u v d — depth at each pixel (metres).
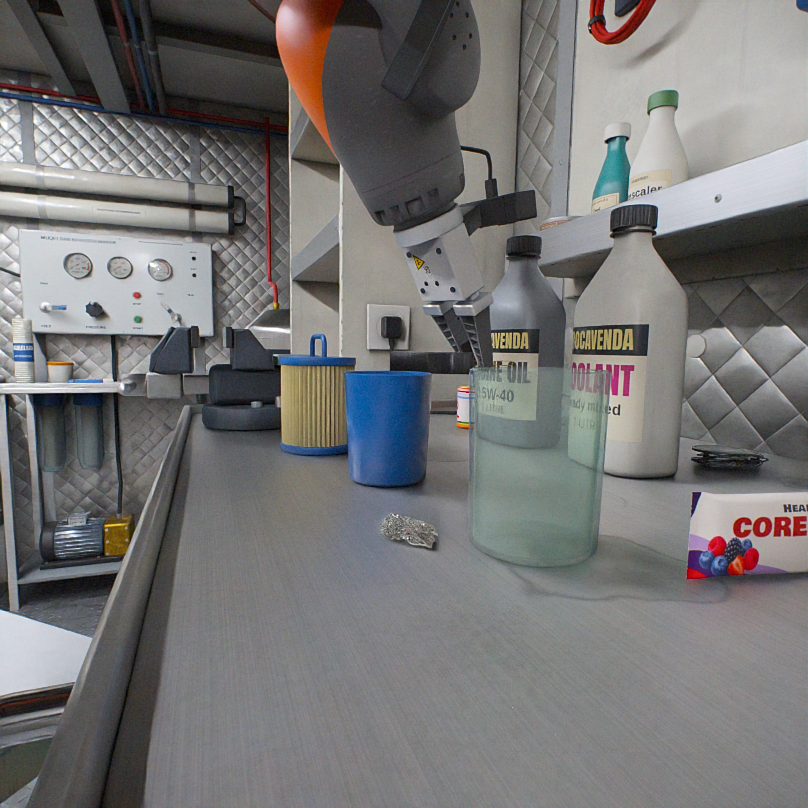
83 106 2.149
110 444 2.333
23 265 2.055
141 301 2.207
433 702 0.167
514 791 0.134
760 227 0.503
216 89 2.213
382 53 0.387
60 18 1.654
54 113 2.136
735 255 0.610
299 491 0.408
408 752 0.146
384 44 0.382
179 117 2.289
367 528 0.327
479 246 1.049
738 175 0.467
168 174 2.298
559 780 0.137
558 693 0.172
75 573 2.021
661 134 0.615
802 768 0.143
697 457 0.537
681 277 0.680
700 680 0.180
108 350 2.291
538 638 0.205
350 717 0.160
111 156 2.219
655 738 0.153
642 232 0.471
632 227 0.473
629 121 0.756
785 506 0.257
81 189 2.121
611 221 0.488
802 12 0.536
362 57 0.393
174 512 0.353
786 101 0.553
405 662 0.188
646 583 0.255
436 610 0.226
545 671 0.184
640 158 0.626
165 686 0.173
